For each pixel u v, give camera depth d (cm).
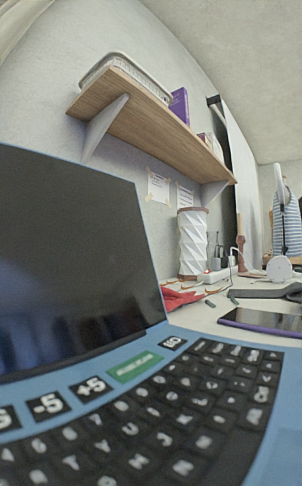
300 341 16.4
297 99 143.5
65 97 38.5
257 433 5.4
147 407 8.4
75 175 19.8
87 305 15.8
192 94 104.6
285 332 18.4
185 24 82.9
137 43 61.2
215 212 116.8
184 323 26.5
